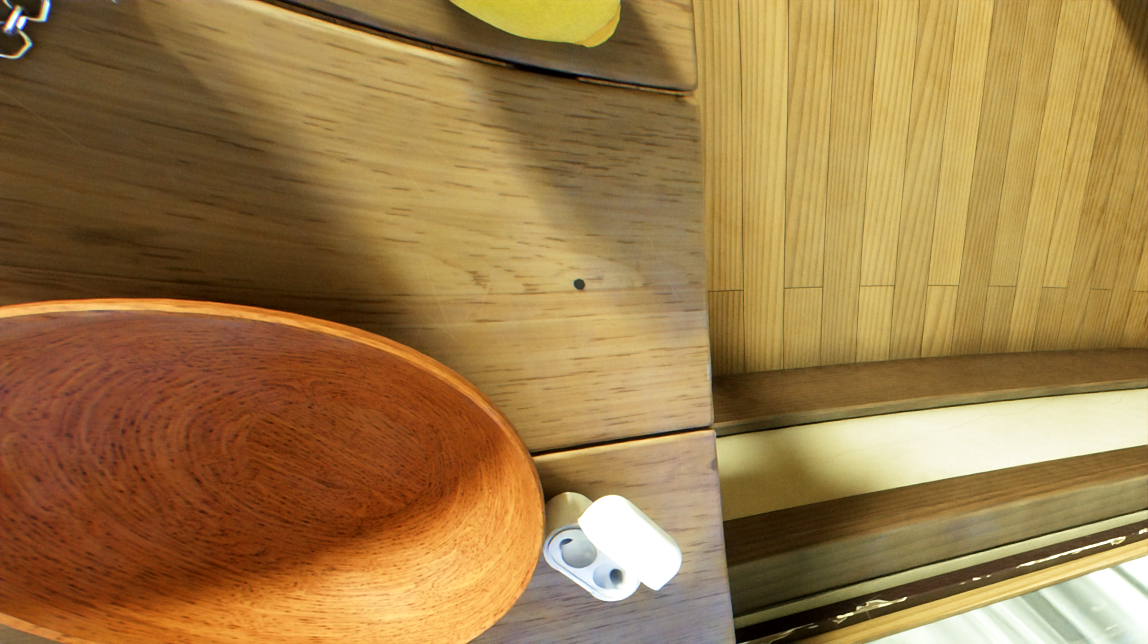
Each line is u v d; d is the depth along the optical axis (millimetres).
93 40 147
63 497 162
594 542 225
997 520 605
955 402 916
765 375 880
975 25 787
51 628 156
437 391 194
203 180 162
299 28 158
